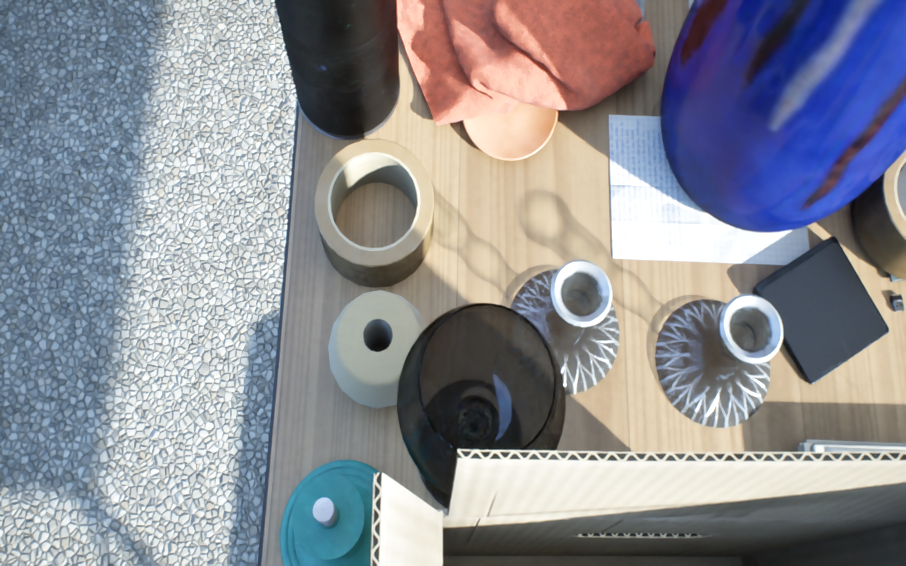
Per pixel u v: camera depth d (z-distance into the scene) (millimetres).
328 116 745
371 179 759
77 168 1566
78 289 1501
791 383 725
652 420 712
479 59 756
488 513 423
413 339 655
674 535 525
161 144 1586
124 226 1537
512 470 337
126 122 1596
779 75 568
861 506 409
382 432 702
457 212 760
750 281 750
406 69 799
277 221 1550
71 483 1407
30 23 1648
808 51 542
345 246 696
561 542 562
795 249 759
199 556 1381
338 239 697
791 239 761
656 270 750
